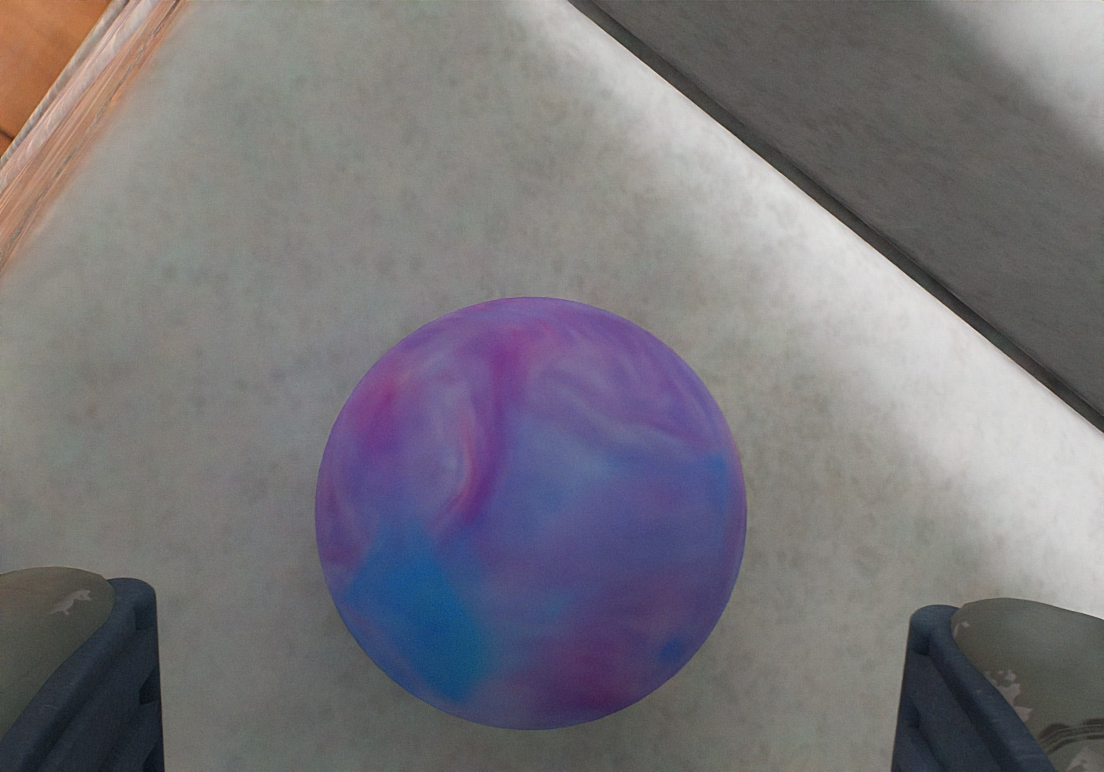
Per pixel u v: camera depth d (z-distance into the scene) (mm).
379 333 157
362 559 130
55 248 148
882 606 179
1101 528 191
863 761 177
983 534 184
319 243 155
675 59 241
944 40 200
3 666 92
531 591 126
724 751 171
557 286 164
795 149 245
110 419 147
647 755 167
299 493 153
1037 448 187
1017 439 186
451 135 160
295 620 153
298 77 154
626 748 166
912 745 104
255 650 151
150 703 104
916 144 226
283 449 153
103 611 99
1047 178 216
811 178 255
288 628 153
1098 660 97
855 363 178
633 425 129
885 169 237
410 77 159
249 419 152
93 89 256
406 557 128
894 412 180
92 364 146
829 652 176
